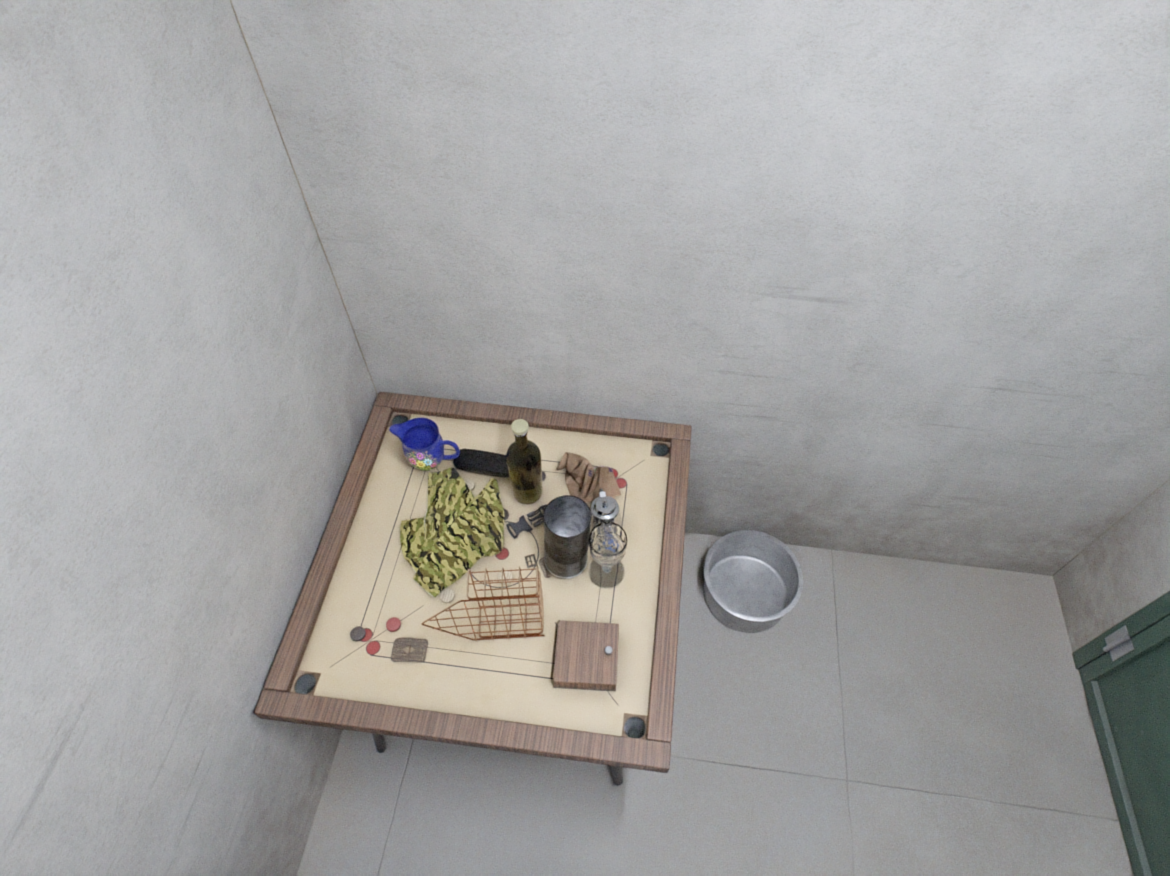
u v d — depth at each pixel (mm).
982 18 1099
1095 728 2105
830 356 1706
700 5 1131
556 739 1470
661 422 1934
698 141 1312
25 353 899
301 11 1216
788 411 1885
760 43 1165
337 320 1749
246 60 1281
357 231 1579
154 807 1256
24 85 861
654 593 1674
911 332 1616
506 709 1521
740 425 1957
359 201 1514
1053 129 1219
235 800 1525
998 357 1644
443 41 1225
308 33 1244
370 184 1476
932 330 1604
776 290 1566
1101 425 1783
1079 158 1254
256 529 1483
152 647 1201
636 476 1858
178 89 1118
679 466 1854
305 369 1615
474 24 1196
